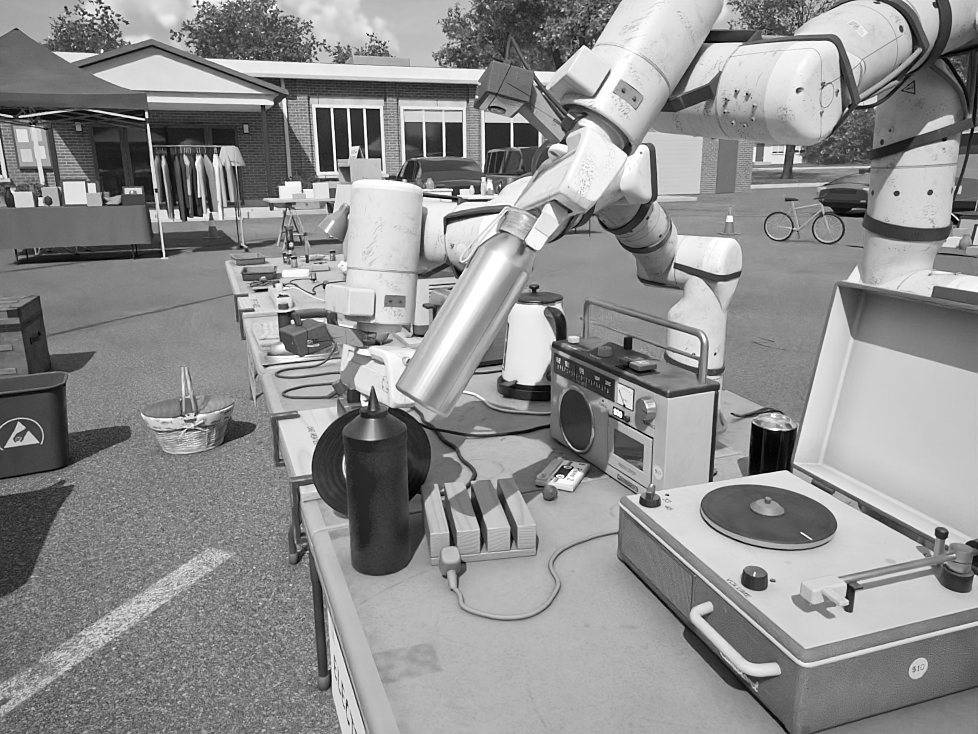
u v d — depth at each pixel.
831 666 0.637
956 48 0.934
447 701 0.705
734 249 1.521
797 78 0.698
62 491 2.908
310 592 2.192
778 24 35.589
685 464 1.072
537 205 0.765
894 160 1.010
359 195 0.962
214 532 2.561
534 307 1.571
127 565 2.359
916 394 0.885
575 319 5.985
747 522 0.826
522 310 1.581
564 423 1.317
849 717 0.659
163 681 1.826
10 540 2.533
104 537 2.540
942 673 0.685
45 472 3.093
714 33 0.833
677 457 1.063
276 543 2.479
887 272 1.054
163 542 2.499
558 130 0.763
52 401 3.026
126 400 4.034
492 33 34.258
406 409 1.548
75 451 3.317
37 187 17.650
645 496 0.890
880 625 0.664
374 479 0.887
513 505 1.004
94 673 1.861
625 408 1.133
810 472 0.970
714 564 0.765
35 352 4.441
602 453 1.210
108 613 2.108
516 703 0.701
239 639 1.981
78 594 2.205
